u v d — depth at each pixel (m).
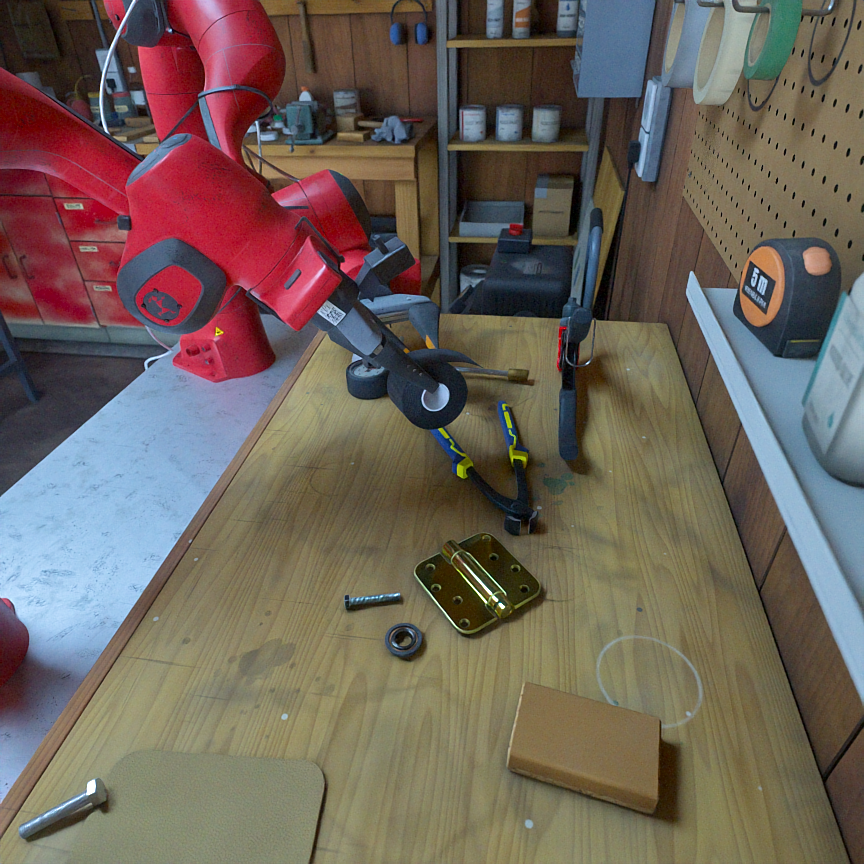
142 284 0.554
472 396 0.928
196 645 0.584
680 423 0.859
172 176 0.512
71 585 0.848
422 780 0.480
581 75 1.584
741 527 0.686
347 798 0.470
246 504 0.744
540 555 0.666
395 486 0.764
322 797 0.468
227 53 0.813
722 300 0.489
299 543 0.689
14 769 0.647
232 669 0.563
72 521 0.952
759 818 0.452
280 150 2.363
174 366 1.343
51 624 0.796
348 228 0.863
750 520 0.661
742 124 0.697
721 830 0.446
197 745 0.506
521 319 1.139
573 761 0.459
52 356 2.970
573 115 2.721
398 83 2.757
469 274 2.948
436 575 0.635
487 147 2.510
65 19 2.801
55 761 0.499
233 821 0.455
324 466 0.800
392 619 0.603
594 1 1.492
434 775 0.482
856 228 0.434
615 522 0.704
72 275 2.856
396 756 0.495
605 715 0.488
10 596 0.835
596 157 2.472
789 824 0.448
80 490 1.011
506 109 2.484
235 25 0.809
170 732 0.516
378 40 2.674
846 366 0.294
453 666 0.560
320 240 0.591
